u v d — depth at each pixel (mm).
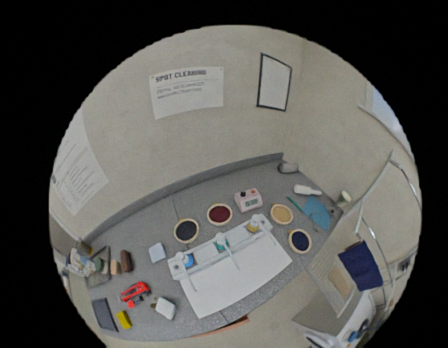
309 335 383
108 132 159
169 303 249
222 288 312
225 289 310
